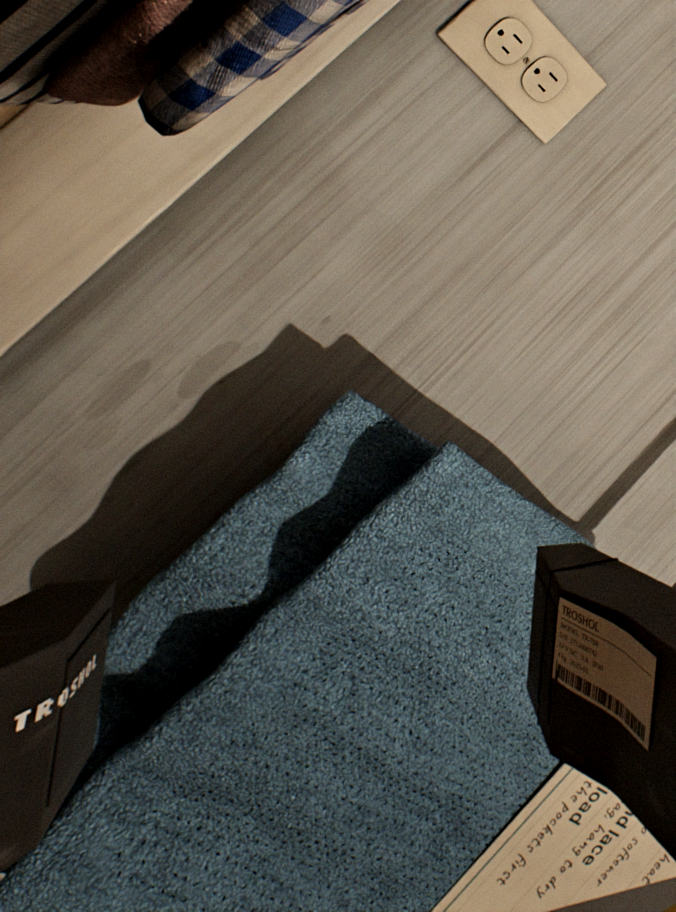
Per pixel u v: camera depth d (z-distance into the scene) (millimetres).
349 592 470
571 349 627
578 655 116
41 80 211
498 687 520
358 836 508
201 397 524
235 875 486
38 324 479
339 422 494
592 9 580
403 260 560
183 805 473
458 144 560
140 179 454
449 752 525
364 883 527
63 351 487
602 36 588
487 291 590
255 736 469
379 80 530
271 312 531
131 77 205
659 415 673
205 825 479
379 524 475
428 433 593
